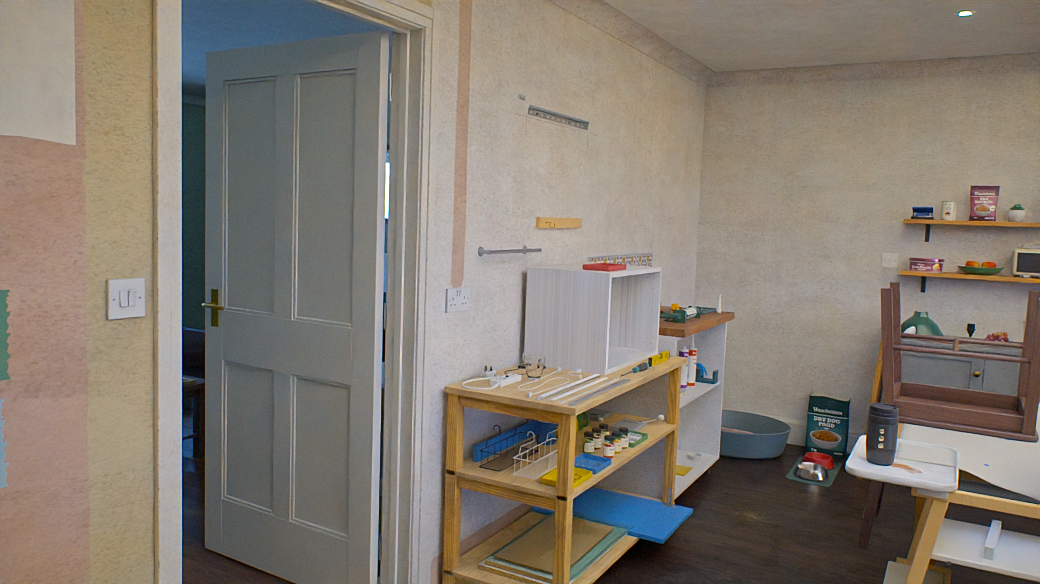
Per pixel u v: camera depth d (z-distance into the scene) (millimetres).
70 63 1567
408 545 2692
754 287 5149
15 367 1519
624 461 2981
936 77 4561
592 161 3760
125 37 1664
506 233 3105
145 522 1792
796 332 5033
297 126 2806
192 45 4858
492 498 3163
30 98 1506
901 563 2383
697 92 5092
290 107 2812
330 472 2821
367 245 2651
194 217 7120
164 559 1823
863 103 4762
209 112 3049
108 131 1647
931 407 2628
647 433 3354
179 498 1854
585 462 2916
